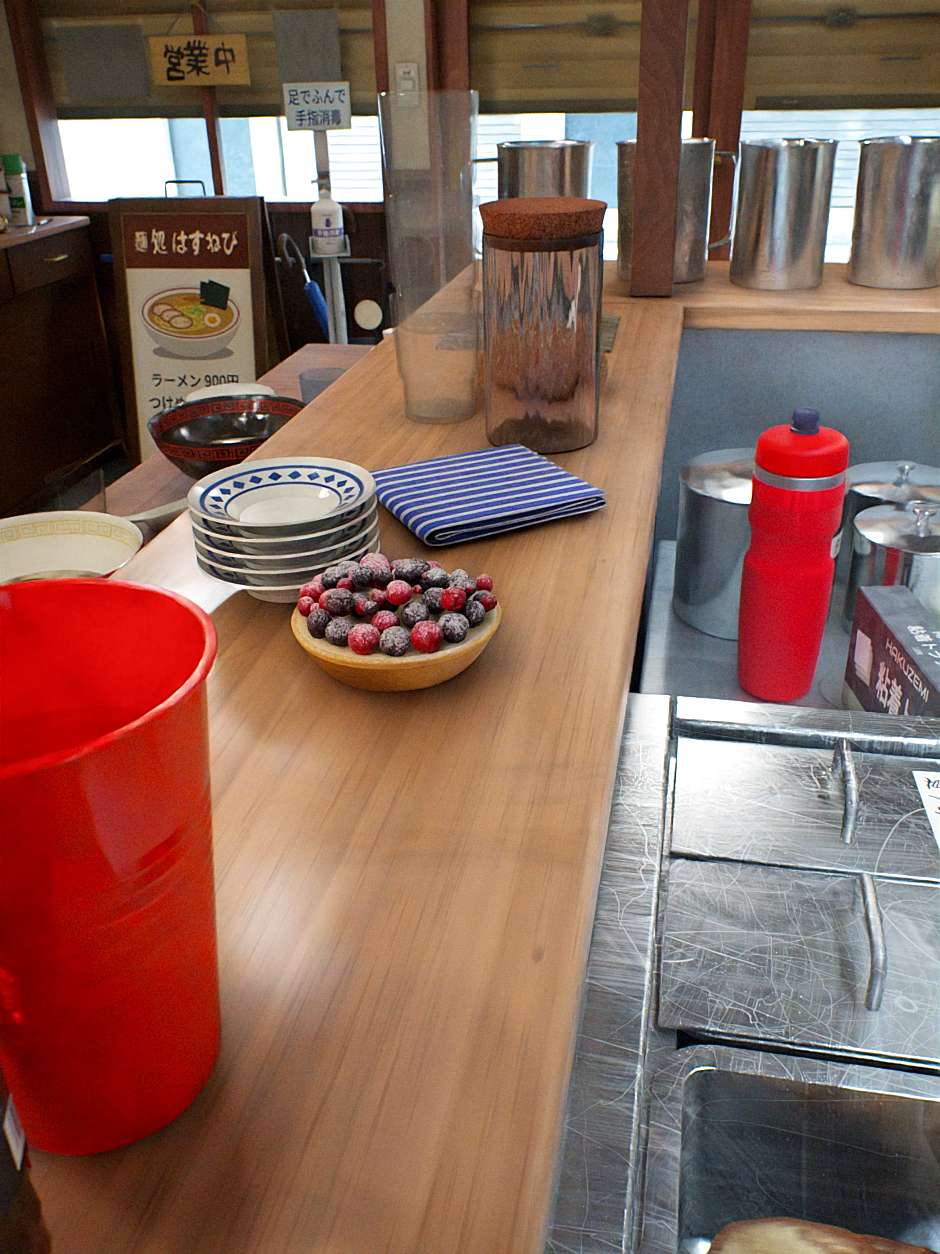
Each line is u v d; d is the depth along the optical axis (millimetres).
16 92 3598
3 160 3408
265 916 374
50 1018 261
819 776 592
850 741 617
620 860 524
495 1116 302
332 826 416
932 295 1252
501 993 341
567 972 348
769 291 1292
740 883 518
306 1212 278
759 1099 431
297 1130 299
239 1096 309
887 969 468
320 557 577
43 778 225
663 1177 388
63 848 236
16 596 296
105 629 301
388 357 1053
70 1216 278
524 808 424
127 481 1431
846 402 1285
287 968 352
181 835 262
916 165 1220
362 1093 309
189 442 1288
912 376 1257
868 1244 399
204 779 271
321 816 422
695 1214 464
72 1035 266
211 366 3373
